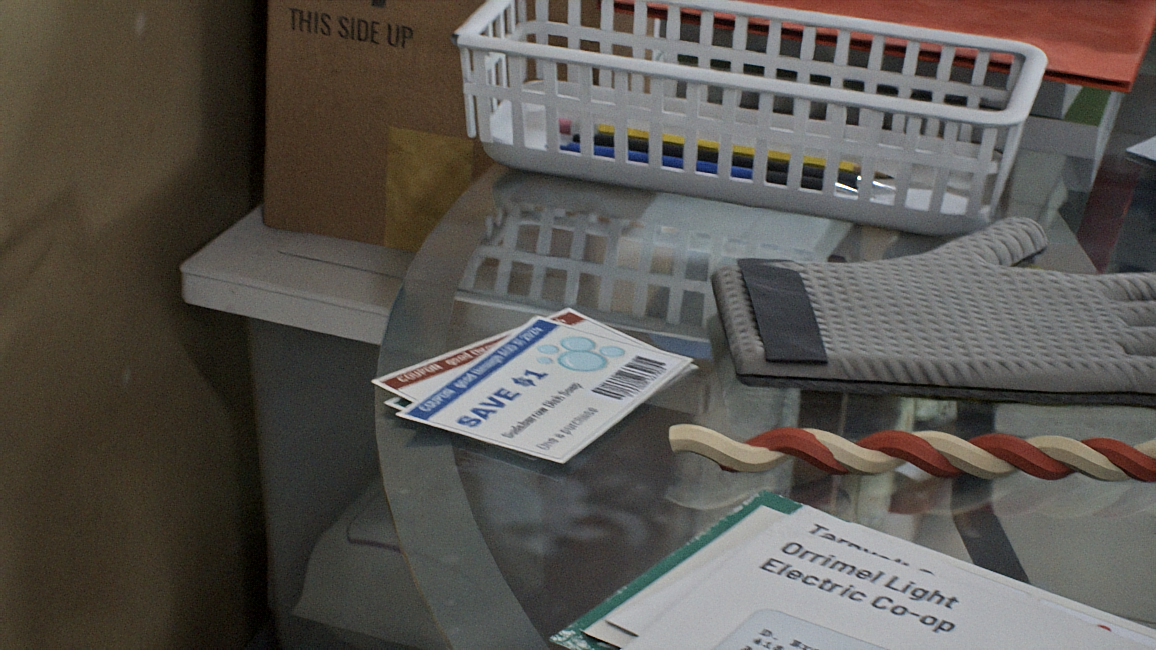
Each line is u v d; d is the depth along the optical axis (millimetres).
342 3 1465
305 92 1492
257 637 1671
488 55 1184
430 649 1588
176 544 1612
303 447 1785
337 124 1494
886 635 830
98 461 1486
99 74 1400
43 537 1438
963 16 1243
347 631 1636
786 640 823
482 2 1441
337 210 1514
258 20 1583
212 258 1488
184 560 1628
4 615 1411
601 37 1227
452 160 1481
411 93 1473
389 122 1484
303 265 1487
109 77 1411
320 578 1624
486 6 1179
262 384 1695
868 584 858
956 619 841
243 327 1648
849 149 1119
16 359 1370
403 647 1626
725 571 859
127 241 1469
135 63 1438
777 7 1203
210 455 1636
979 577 868
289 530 1789
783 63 1209
